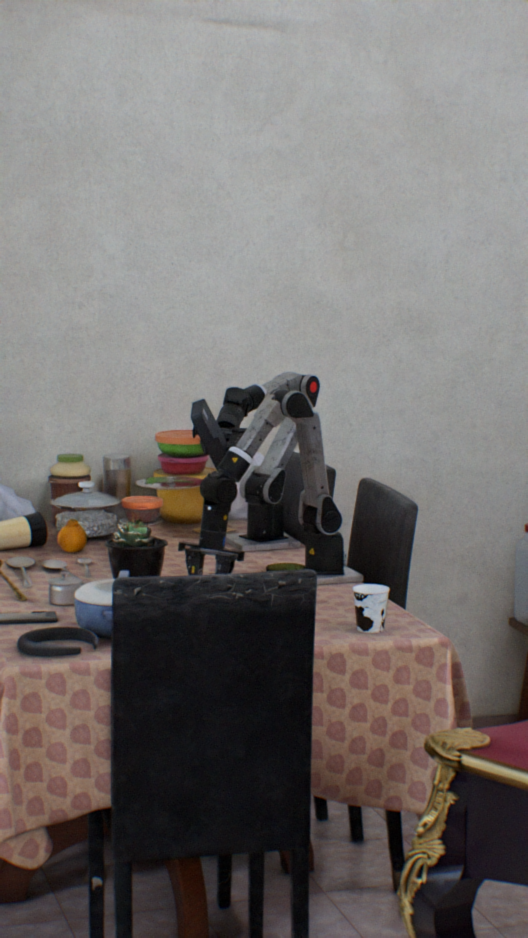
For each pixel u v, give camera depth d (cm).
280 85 511.8
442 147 527.1
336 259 523.6
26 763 363.4
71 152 499.1
